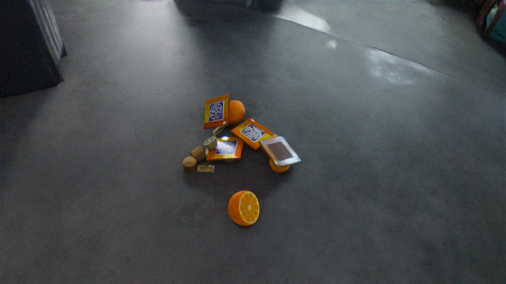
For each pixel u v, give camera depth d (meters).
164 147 0.986
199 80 1.244
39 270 0.683
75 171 0.890
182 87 1.203
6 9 0.834
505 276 0.761
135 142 0.989
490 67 1.622
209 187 0.897
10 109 1.042
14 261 0.686
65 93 1.124
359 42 1.601
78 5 1.649
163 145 0.991
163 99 1.145
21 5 0.853
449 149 1.103
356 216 0.874
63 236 0.750
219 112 1.021
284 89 1.253
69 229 0.766
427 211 0.903
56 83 1.145
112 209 0.820
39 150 0.929
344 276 0.751
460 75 1.499
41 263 0.695
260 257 0.768
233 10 1.720
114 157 0.940
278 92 1.236
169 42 1.425
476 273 0.769
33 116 1.028
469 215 0.903
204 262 0.747
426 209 0.908
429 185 0.975
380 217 0.877
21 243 0.721
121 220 0.801
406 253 0.804
